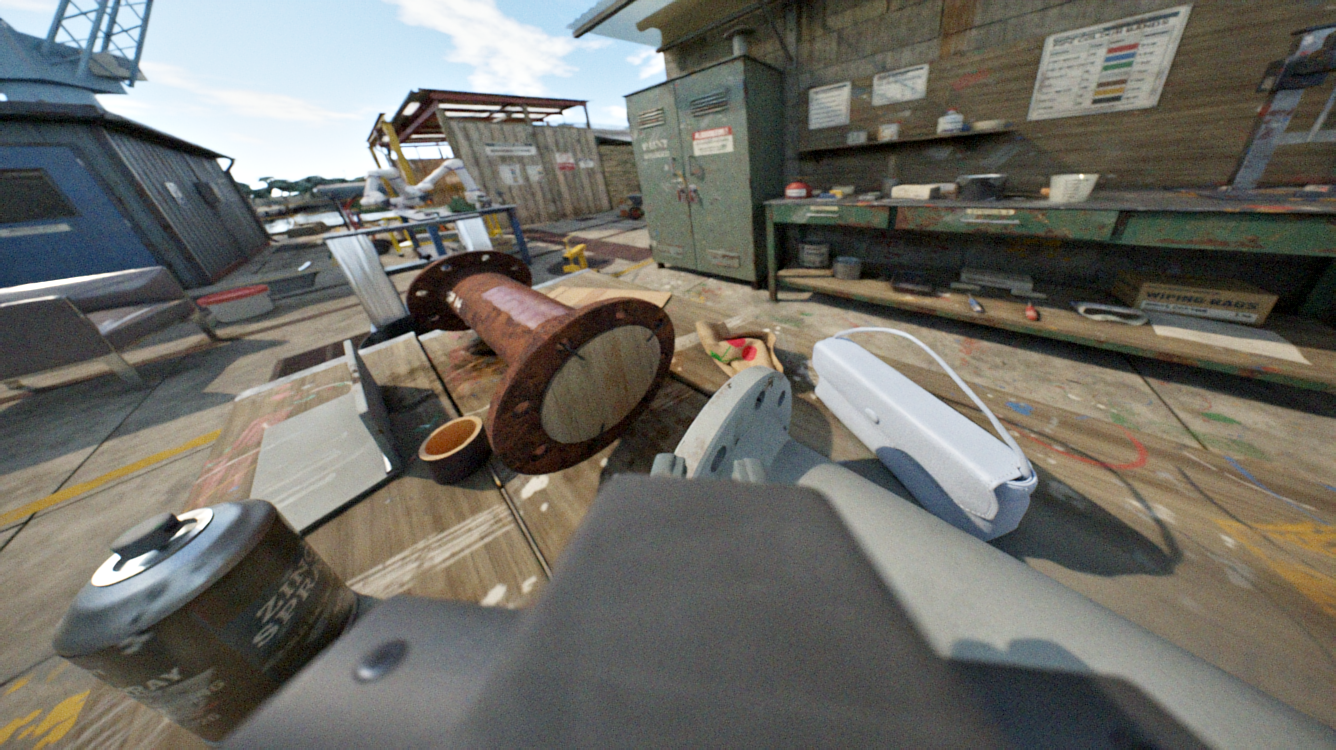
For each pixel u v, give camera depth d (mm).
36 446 1170
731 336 471
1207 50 1023
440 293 546
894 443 269
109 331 1439
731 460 184
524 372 240
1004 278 1444
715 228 2056
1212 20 1001
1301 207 750
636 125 2212
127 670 141
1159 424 887
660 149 2139
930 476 239
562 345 265
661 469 94
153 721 178
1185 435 849
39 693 557
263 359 1680
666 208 2303
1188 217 845
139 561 153
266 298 2417
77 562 764
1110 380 1059
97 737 175
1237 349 929
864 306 1711
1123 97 1153
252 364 1638
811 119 1879
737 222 1922
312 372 523
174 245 3182
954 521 226
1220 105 1040
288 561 185
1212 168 1088
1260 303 1013
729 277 2320
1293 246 764
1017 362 1182
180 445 1115
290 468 333
